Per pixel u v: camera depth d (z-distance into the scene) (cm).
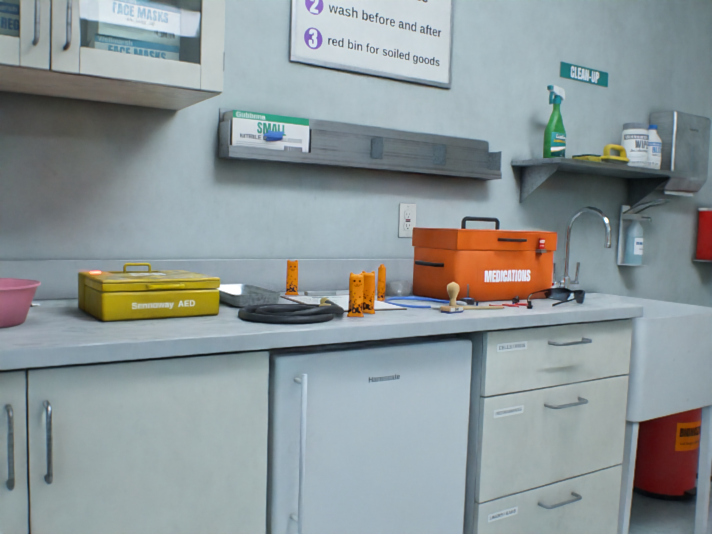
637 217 283.8
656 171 263.3
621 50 282.9
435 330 155.7
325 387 145.4
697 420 279.1
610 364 196.0
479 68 240.5
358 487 152.4
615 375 197.8
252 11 192.2
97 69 139.2
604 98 279.2
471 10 236.3
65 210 169.5
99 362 118.7
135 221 179.2
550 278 208.6
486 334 168.3
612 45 279.4
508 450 175.4
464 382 167.4
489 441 171.3
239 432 133.0
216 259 191.9
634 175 275.2
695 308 248.5
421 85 227.0
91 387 116.9
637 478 285.7
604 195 284.2
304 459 138.9
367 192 218.7
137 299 140.0
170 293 144.0
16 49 130.6
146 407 122.5
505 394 173.8
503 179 251.3
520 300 202.1
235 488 133.5
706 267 332.2
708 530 251.3
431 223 234.3
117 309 137.8
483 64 241.3
